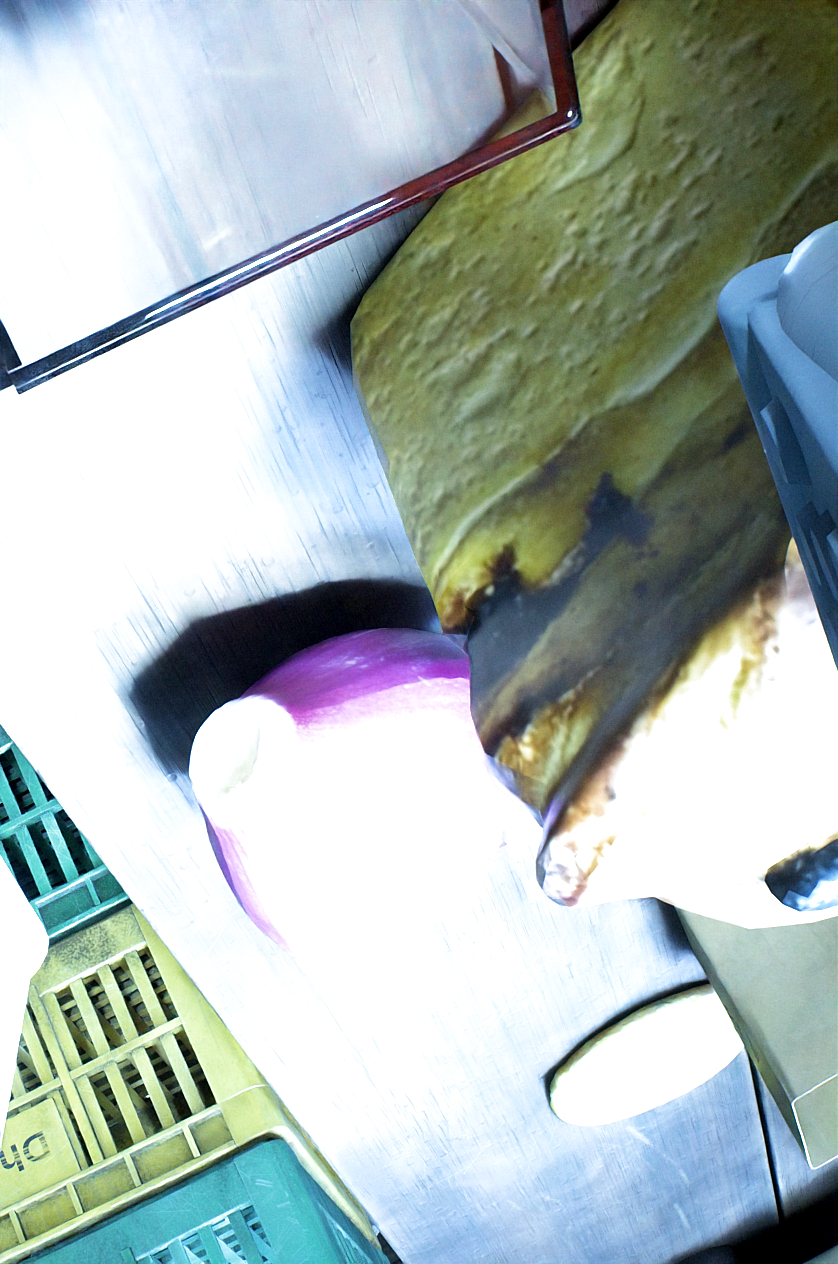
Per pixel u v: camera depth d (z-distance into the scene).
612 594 0.299
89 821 0.453
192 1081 1.371
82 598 0.400
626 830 0.285
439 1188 0.663
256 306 0.361
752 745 0.269
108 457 0.376
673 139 0.316
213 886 0.487
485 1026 0.588
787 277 0.066
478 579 0.326
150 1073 1.385
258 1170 1.309
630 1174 0.714
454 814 0.409
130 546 0.394
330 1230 1.302
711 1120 0.703
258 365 0.371
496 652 0.317
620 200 0.322
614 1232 0.752
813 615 0.262
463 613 0.330
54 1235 1.341
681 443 0.300
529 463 0.321
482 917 0.541
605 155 0.327
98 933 1.459
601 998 0.600
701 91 0.314
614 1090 0.624
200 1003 1.396
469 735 0.386
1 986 0.080
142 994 1.422
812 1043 0.514
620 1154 0.696
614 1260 0.776
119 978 1.521
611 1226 0.746
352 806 0.401
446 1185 0.663
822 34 0.299
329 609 0.427
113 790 0.448
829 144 0.293
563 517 0.312
